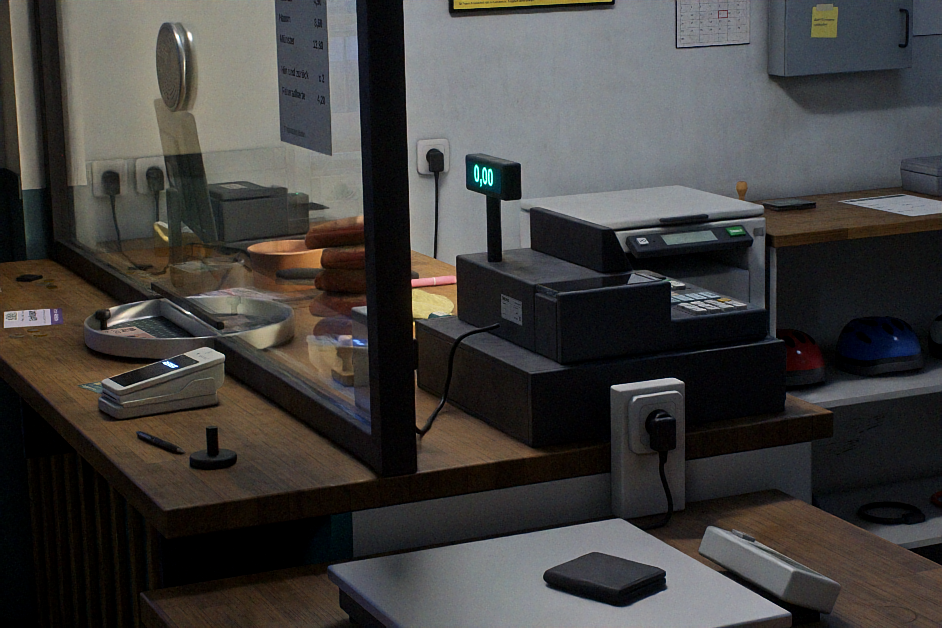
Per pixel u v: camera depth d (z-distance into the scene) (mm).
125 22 4527
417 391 3162
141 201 4615
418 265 4210
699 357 2915
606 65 5038
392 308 2666
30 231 4372
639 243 4562
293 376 3083
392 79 2609
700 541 2732
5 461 4593
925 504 5415
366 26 2586
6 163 4468
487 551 2507
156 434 2947
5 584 4644
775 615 2267
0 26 4372
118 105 4554
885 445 5582
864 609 2465
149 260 4339
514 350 2950
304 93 2874
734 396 2952
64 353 3480
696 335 2936
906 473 5629
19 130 4324
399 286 2664
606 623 2254
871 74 5364
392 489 2713
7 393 4567
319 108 2825
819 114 5320
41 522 4405
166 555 2705
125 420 3029
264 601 2542
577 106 5025
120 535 3721
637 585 2333
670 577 2398
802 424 2967
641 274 2955
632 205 4778
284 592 2572
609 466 2845
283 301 3860
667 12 5082
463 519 2765
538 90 4974
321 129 2827
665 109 5129
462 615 2289
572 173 5053
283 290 3961
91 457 2928
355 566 2463
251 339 3425
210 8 4601
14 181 4377
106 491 3823
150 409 3051
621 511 2825
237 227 4373
